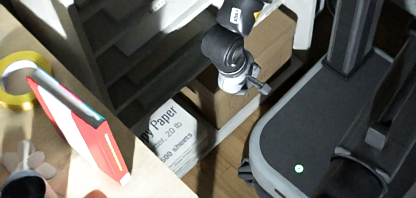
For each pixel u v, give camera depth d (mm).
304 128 1849
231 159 2103
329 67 1940
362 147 733
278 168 1791
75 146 1133
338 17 1743
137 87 1491
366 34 1813
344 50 1833
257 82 1220
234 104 2033
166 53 1512
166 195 1110
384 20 2346
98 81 1335
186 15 1443
